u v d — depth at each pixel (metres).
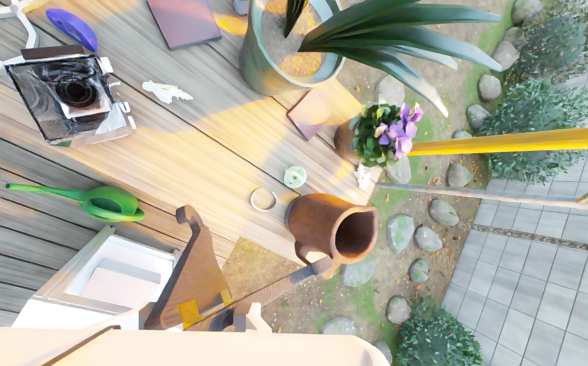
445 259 2.942
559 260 2.390
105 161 0.380
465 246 3.098
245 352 0.094
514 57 2.893
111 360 0.090
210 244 0.271
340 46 0.324
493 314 2.573
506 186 3.070
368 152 0.464
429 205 2.676
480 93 2.915
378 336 2.485
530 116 2.515
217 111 0.452
